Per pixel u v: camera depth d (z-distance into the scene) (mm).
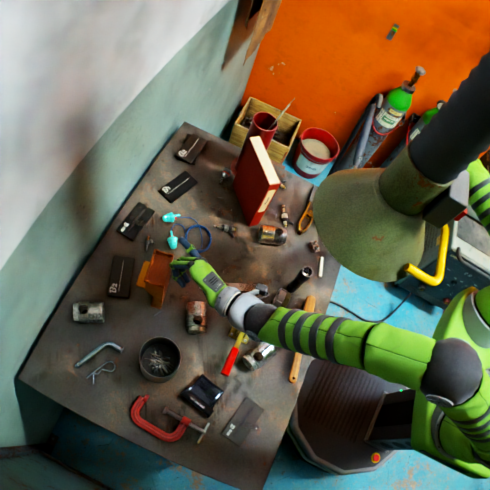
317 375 1707
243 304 799
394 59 1909
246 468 945
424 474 1854
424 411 928
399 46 1837
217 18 1191
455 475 1883
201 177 1299
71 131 706
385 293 2291
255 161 1106
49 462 1235
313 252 1260
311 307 1152
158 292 964
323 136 2449
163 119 1218
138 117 1007
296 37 2031
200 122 1738
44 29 473
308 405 1638
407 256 760
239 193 1271
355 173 793
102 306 987
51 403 1381
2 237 630
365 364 581
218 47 1387
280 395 1053
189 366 1030
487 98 466
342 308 2179
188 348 1051
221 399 1012
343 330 624
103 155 910
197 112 1594
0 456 892
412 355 545
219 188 1297
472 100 489
